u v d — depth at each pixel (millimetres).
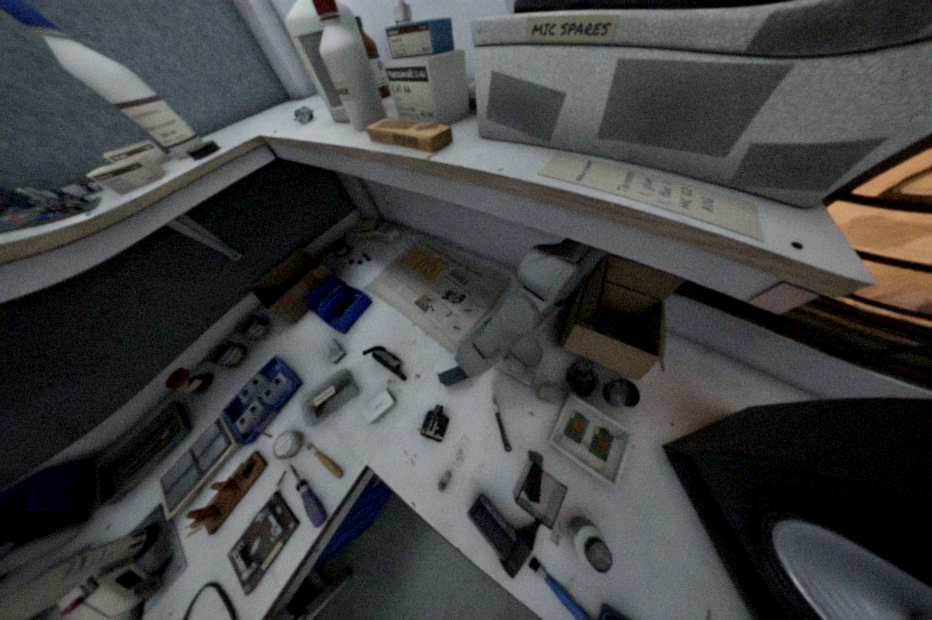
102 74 309
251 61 552
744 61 122
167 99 459
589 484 486
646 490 467
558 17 153
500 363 661
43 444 503
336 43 245
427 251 974
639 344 596
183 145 408
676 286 511
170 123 379
